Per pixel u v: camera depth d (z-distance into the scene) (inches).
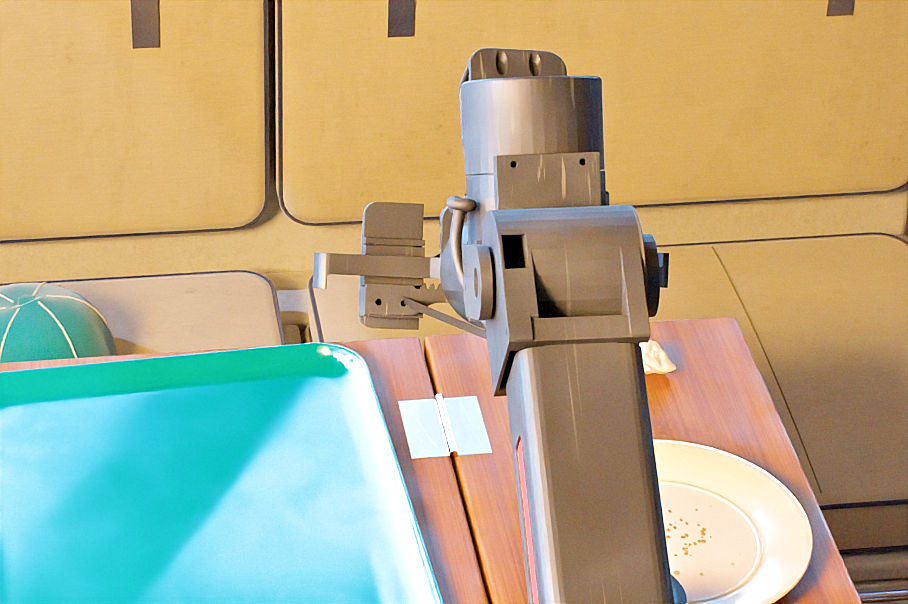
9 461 74.12
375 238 49.87
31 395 76.53
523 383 41.86
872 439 94.56
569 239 42.61
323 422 76.13
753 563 71.42
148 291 100.94
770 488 73.55
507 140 45.13
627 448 41.43
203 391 77.17
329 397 77.14
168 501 72.88
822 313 100.90
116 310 99.59
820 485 92.55
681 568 71.14
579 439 41.41
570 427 41.48
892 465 93.54
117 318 99.08
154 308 99.80
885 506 92.37
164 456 74.54
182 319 99.24
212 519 72.29
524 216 42.97
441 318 48.89
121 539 71.46
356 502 73.13
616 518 40.93
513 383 42.53
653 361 78.24
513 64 48.68
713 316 100.36
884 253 105.10
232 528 72.00
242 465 74.33
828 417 95.40
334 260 49.24
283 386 77.51
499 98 45.16
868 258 104.67
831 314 100.88
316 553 71.25
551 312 42.51
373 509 72.90
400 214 50.25
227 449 74.91
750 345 98.77
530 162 44.74
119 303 100.06
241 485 73.57
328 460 74.65
